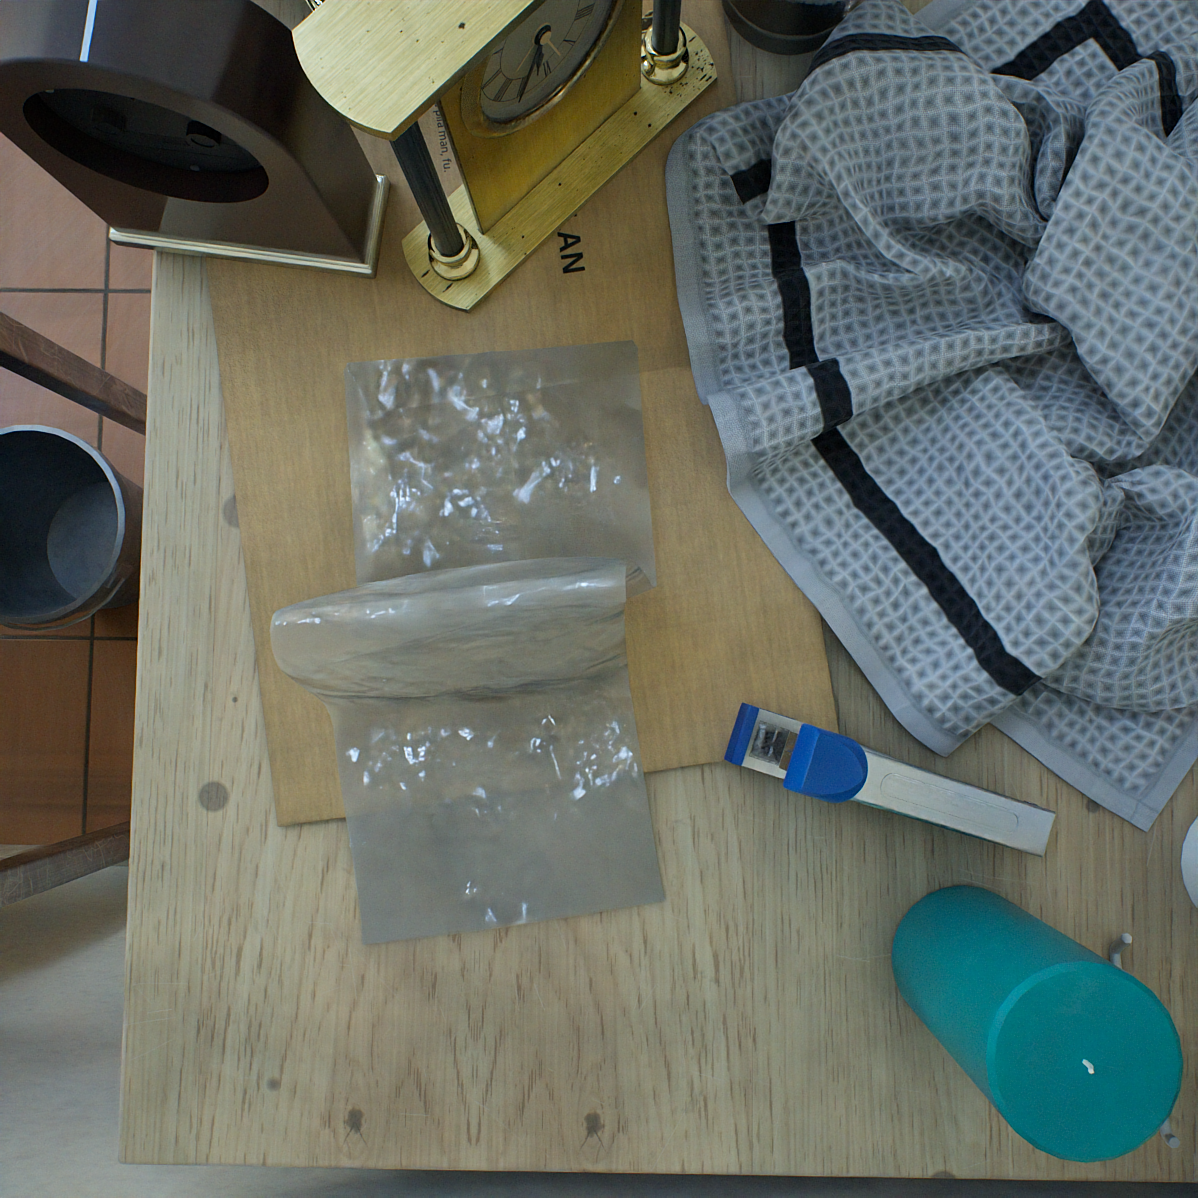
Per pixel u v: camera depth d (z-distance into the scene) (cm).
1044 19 46.5
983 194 42.4
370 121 30.5
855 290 45.0
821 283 44.3
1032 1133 32.4
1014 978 33.4
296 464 45.7
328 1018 44.6
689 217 45.9
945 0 46.6
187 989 44.7
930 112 41.8
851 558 44.5
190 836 45.1
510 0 30.6
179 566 45.8
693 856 44.8
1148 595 41.1
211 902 44.9
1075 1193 49.2
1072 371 44.9
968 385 44.7
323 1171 50.5
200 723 45.4
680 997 44.5
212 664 45.5
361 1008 44.6
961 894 42.9
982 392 44.0
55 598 131.9
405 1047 44.5
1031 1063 32.5
